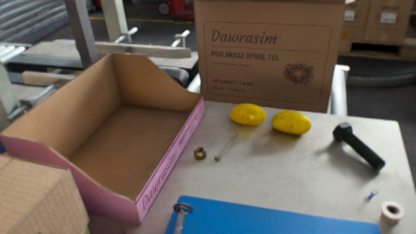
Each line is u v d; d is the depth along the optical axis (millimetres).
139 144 615
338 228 436
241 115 636
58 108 553
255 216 461
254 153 578
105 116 687
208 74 1019
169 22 3980
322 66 892
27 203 331
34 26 3690
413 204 460
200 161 569
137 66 677
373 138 592
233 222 455
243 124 655
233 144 603
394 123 626
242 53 944
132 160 578
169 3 4218
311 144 589
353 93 2303
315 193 492
